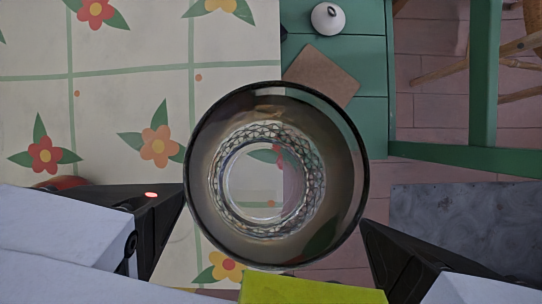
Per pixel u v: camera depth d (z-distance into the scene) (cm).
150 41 25.8
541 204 100.6
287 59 55.0
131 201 8.8
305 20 54.2
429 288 7.5
